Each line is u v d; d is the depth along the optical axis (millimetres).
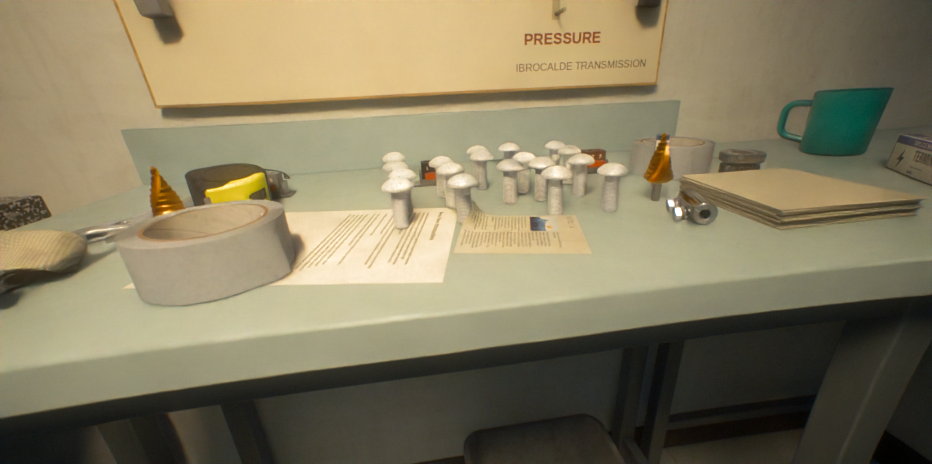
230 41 574
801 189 389
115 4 542
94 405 285
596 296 256
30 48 567
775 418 1130
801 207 339
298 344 236
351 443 938
